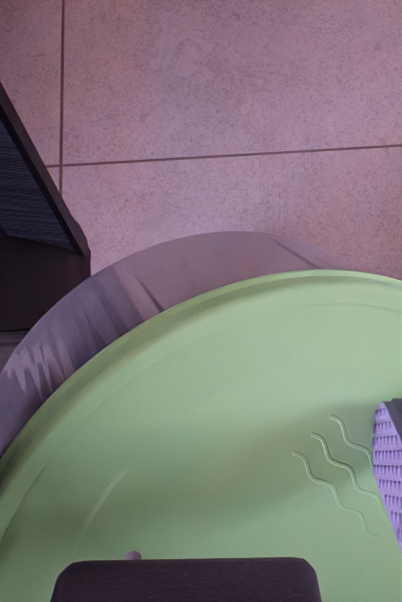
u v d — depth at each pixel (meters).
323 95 1.424
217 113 1.402
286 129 1.402
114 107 1.392
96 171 1.360
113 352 0.223
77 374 0.222
